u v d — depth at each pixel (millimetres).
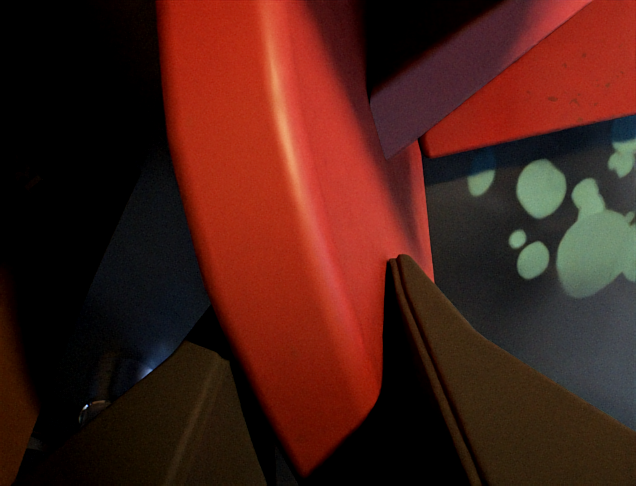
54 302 169
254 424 91
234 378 82
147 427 66
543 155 242
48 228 180
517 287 268
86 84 212
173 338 264
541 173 244
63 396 274
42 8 198
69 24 202
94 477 59
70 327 169
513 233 256
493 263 261
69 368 267
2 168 175
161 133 223
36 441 231
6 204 171
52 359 159
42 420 280
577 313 277
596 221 256
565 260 263
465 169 241
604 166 246
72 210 191
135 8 202
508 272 264
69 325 169
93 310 255
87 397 252
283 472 307
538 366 289
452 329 86
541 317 276
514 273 265
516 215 252
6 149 179
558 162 244
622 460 61
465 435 66
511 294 269
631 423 312
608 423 67
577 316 278
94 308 254
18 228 170
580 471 60
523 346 283
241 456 82
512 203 250
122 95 215
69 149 203
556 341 283
